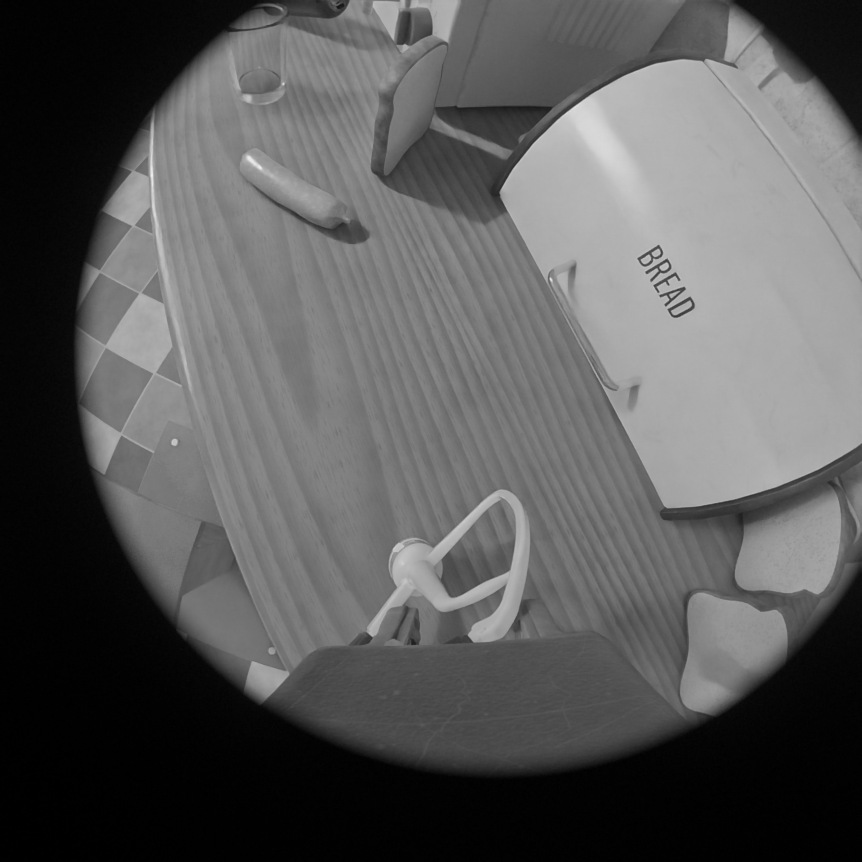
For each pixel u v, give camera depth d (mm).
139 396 925
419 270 335
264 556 222
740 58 387
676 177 282
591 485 319
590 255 322
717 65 318
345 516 248
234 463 235
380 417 280
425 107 350
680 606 307
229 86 334
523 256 382
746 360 263
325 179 335
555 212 338
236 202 297
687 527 338
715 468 281
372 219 337
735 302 265
